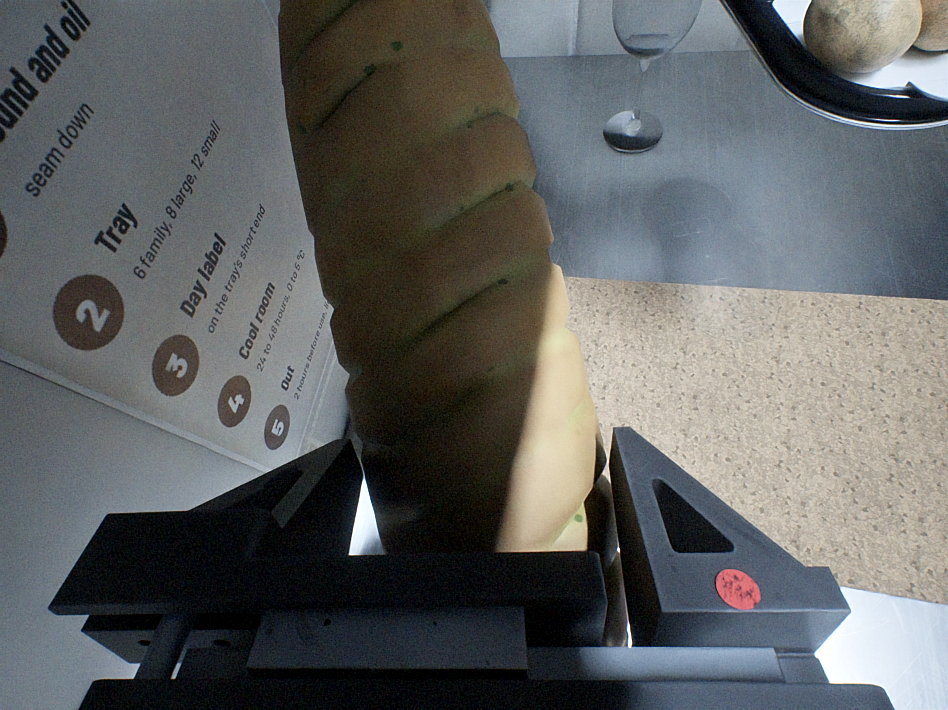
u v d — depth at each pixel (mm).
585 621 77
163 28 200
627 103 648
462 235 122
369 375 126
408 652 72
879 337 467
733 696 62
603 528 130
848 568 393
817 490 419
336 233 128
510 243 126
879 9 229
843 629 379
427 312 122
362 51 124
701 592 94
